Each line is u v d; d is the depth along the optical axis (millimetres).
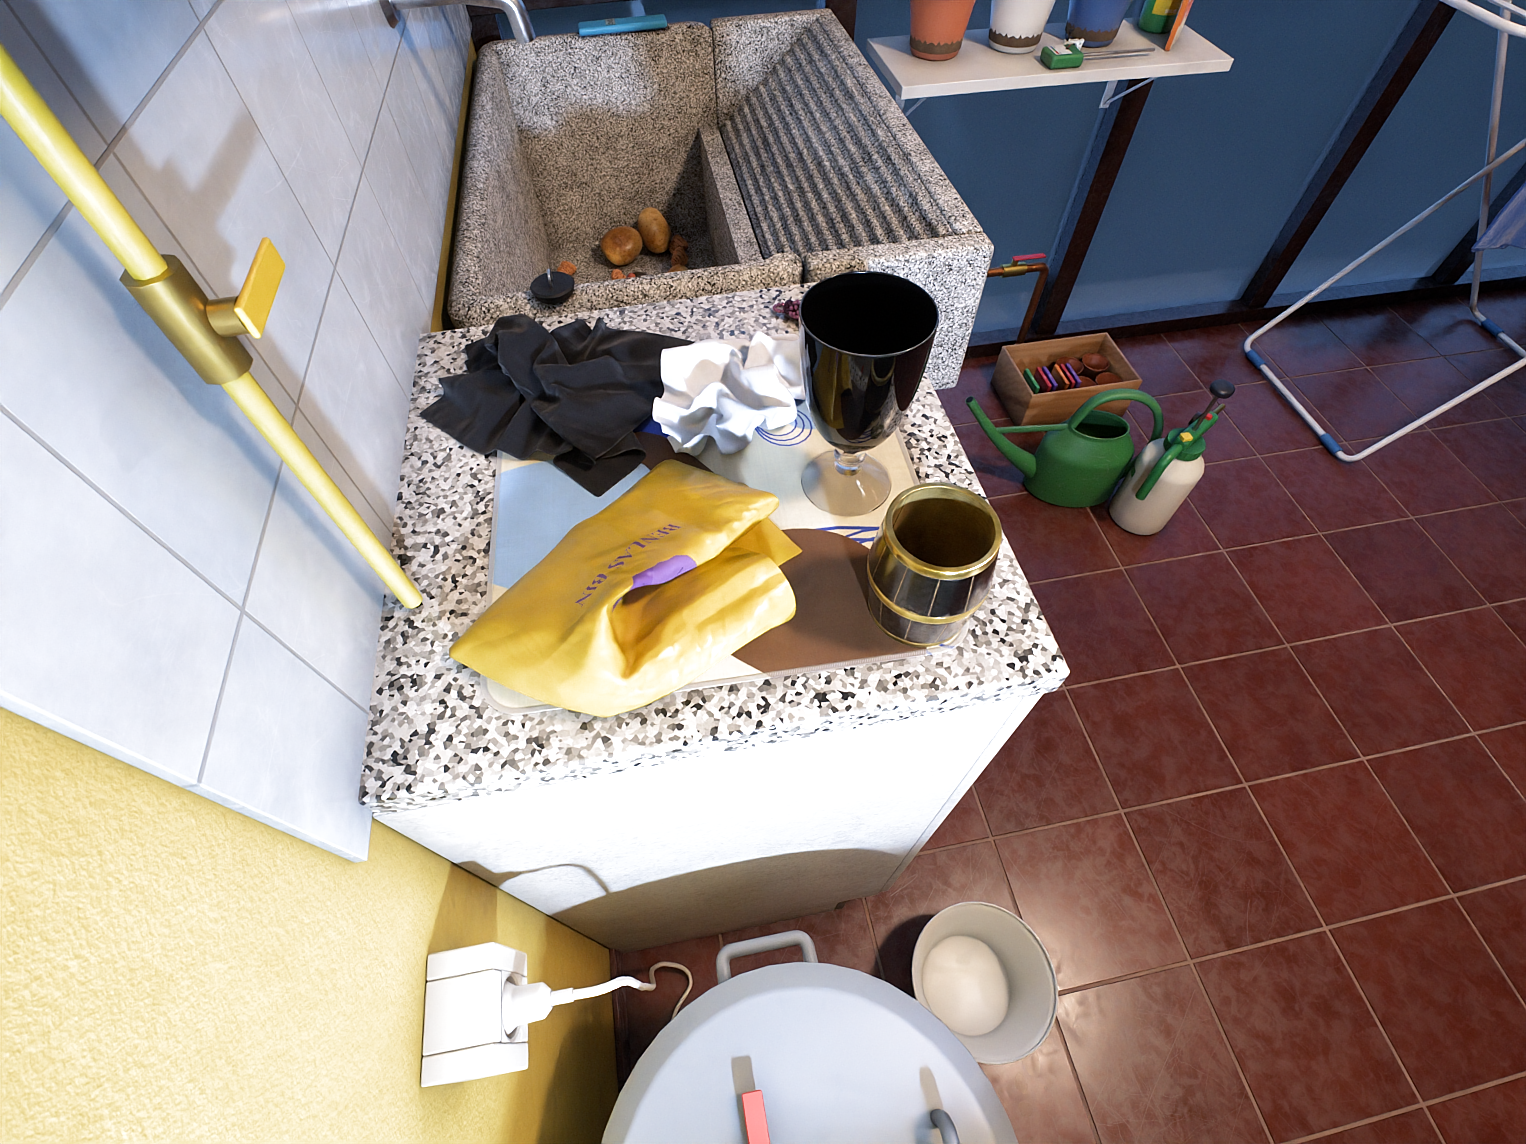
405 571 510
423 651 473
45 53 267
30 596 229
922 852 1242
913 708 455
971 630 474
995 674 456
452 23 1014
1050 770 1318
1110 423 1592
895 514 436
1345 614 1492
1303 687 1400
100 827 250
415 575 508
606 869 661
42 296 251
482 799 449
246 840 326
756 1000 581
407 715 447
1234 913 1173
